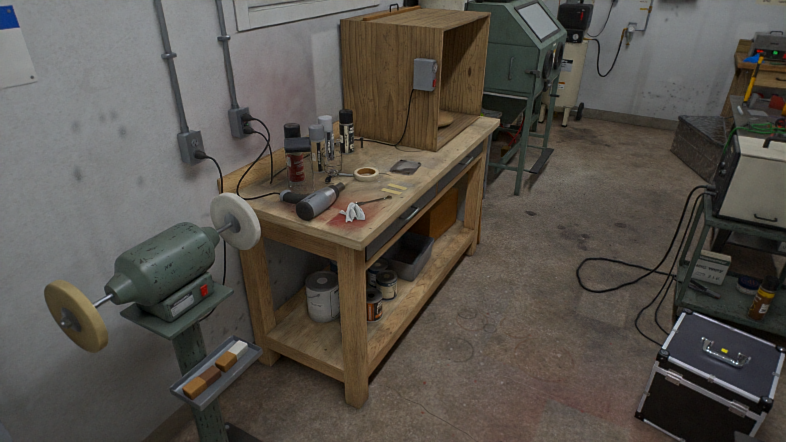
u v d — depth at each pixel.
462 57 2.695
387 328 2.286
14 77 1.207
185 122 1.658
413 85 2.189
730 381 1.799
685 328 2.045
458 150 2.361
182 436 2.007
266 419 2.081
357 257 1.756
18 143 1.252
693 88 5.079
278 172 2.108
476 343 2.484
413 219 2.136
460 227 3.098
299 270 2.529
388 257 2.742
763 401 1.717
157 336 1.807
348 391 2.108
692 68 5.008
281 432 2.027
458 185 3.100
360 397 2.099
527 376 2.297
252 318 2.228
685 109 5.196
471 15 2.426
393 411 2.121
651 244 3.311
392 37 2.186
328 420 2.079
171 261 1.314
